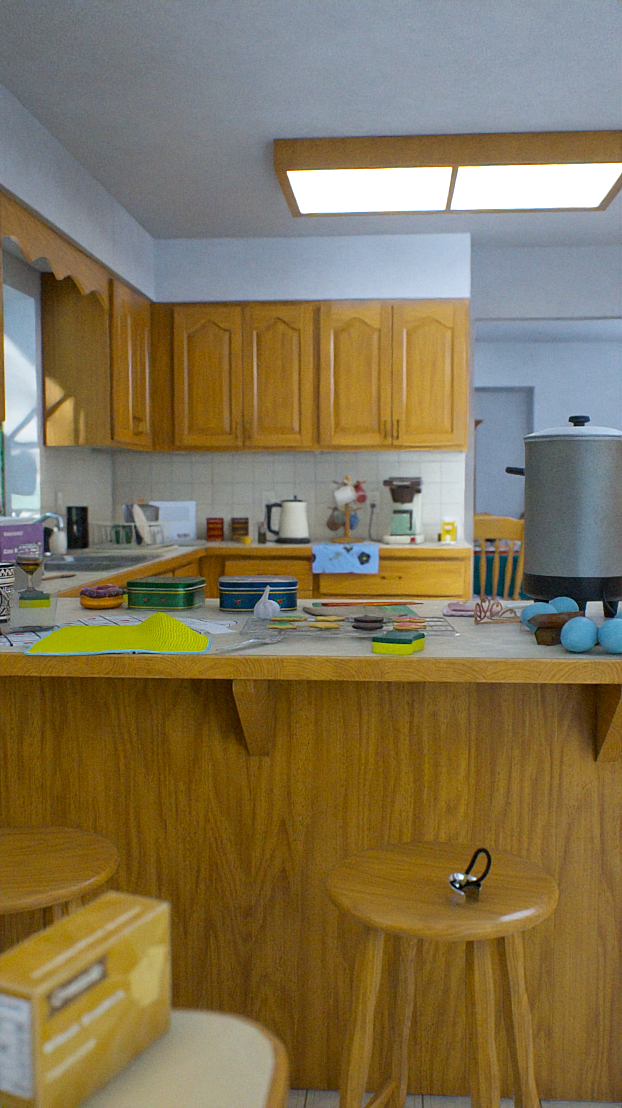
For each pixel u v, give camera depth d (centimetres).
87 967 75.3
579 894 197.6
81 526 465.7
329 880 150.3
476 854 141.1
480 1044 138.6
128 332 473.9
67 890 147.1
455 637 195.1
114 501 560.7
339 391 515.8
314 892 201.7
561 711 195.5
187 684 200.8
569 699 195.2
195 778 202.0
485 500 953.9
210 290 516.3
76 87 319.8
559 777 196.4
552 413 890.8
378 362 514.0
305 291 512.6
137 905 84.6
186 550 466.9
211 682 200.4
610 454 209.7
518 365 890.3
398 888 147.2
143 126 354.8
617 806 195.9
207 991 204.9
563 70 307.1
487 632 201.8
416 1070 202.6
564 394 888.9
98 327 445.9
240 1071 79.9
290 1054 204.4
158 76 311.5
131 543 478.6
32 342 441.5
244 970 204.0
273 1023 204.3
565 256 533.7
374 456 547.9
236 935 203.6
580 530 210.3
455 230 500.1
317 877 201.5
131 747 202.6
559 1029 199.8
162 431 526.2
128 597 240.4
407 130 359.4
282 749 200.3
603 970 198.3
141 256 490.3
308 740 199.7
